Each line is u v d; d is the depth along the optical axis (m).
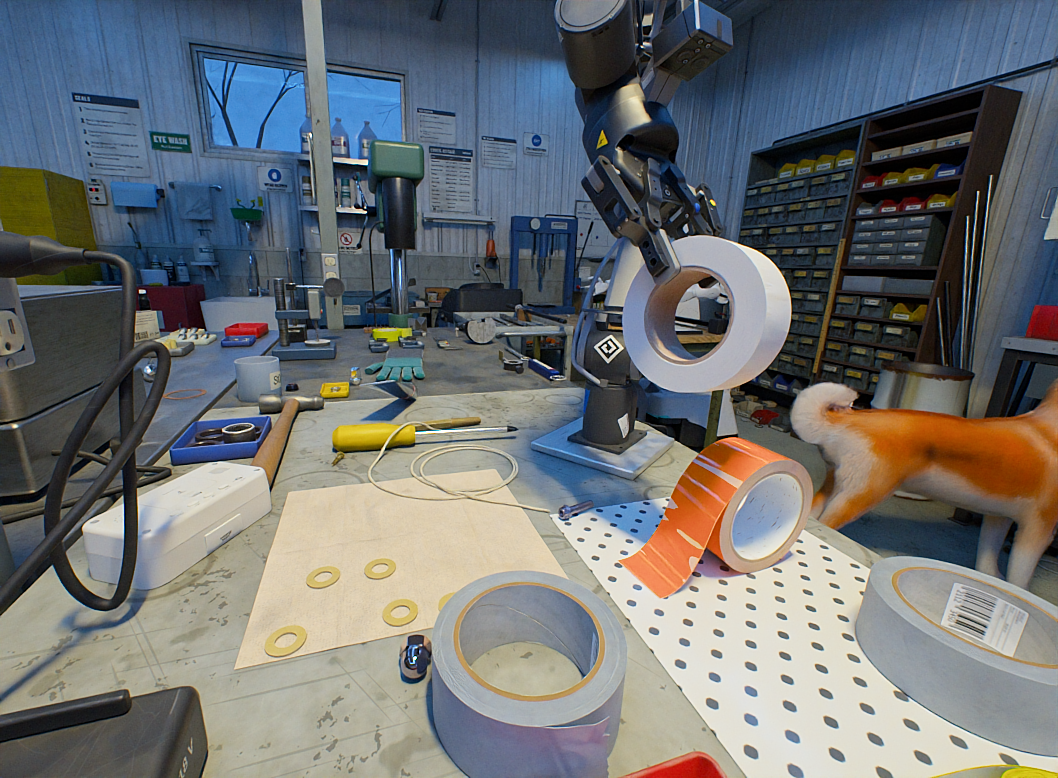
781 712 0.264
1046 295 2.390
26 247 0.281
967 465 1.544
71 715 0.200
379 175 1.693
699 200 0.411
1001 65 2.504
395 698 0.268
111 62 3.119
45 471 0.479
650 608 0.343
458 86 3.800
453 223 4.066
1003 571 1.866
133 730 0.200
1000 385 2.057
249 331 1.463
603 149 0.387
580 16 0.350
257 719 0.253
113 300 0.630
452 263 4.146
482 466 0.580
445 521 0.450
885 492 1.609
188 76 3.260
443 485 0.525
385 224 1.762
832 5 3.351
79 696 0.264
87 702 0.202
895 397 2.419
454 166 3.939
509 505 0.485
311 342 1.200
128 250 3.405
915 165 2.893
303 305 3.861
